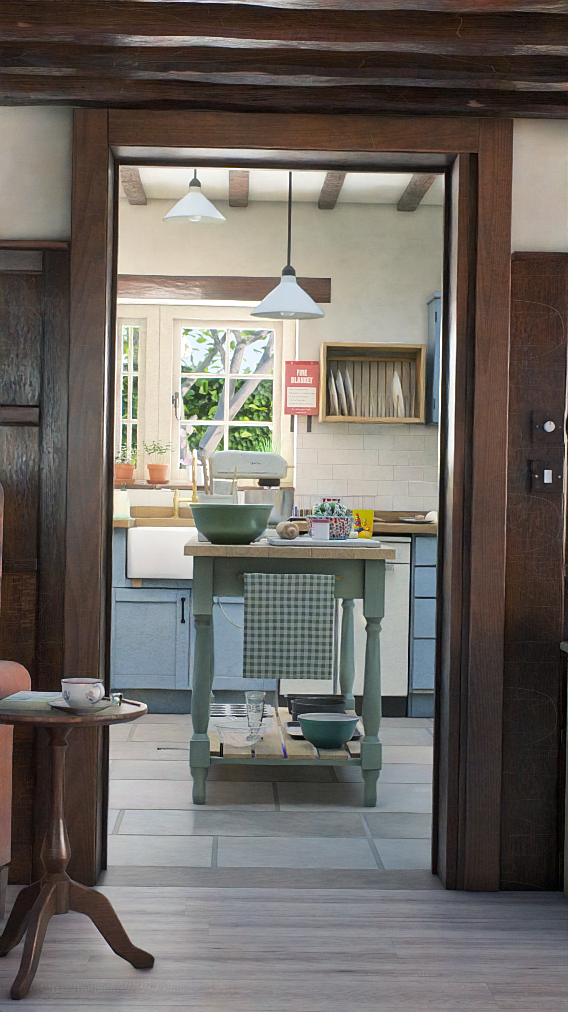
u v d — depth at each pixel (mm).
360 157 4713
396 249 8862
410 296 8864
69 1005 3540
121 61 4204
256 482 8991
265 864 4939
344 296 8855
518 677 4655
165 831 5396
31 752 4630
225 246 8838
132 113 4607
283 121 4618
